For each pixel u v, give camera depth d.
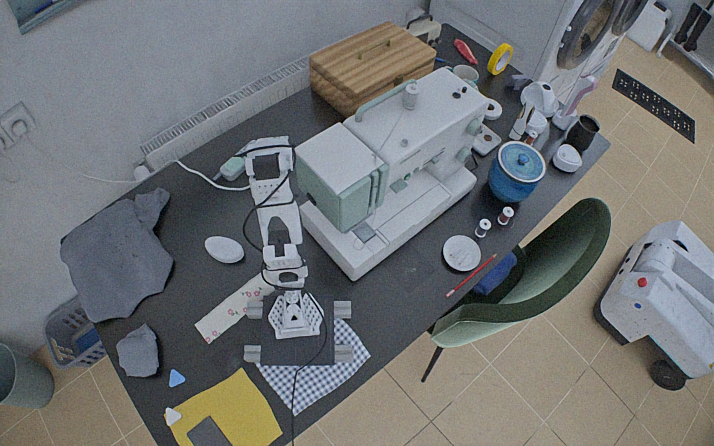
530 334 1.546
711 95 2.492
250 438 0.715
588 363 1.481
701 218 1.855
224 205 0.969
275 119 1.110
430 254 0.917
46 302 1.320
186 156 1.043
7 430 1.250
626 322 1.373
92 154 1.071
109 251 0.840
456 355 1.507
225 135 1.080
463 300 1.093
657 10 2.450
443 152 0.802
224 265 0.893
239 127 1.094
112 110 1.019
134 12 0.853
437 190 0.897
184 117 1.233
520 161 0.888
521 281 1.115
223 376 0.774
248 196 0.983
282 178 0.532
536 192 1.010
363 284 0.879
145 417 0.723
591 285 1.652
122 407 1.363
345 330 0.828
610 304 1.418
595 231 0.825
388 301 0.861
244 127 1.094
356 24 1.436
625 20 1.603
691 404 1.355
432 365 1.322
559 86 1.617
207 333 0.813
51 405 1.334
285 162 0.523
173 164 1.030
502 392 1.434
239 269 0.889
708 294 1.263
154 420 0.721
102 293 0.807
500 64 1.230
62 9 0.656
